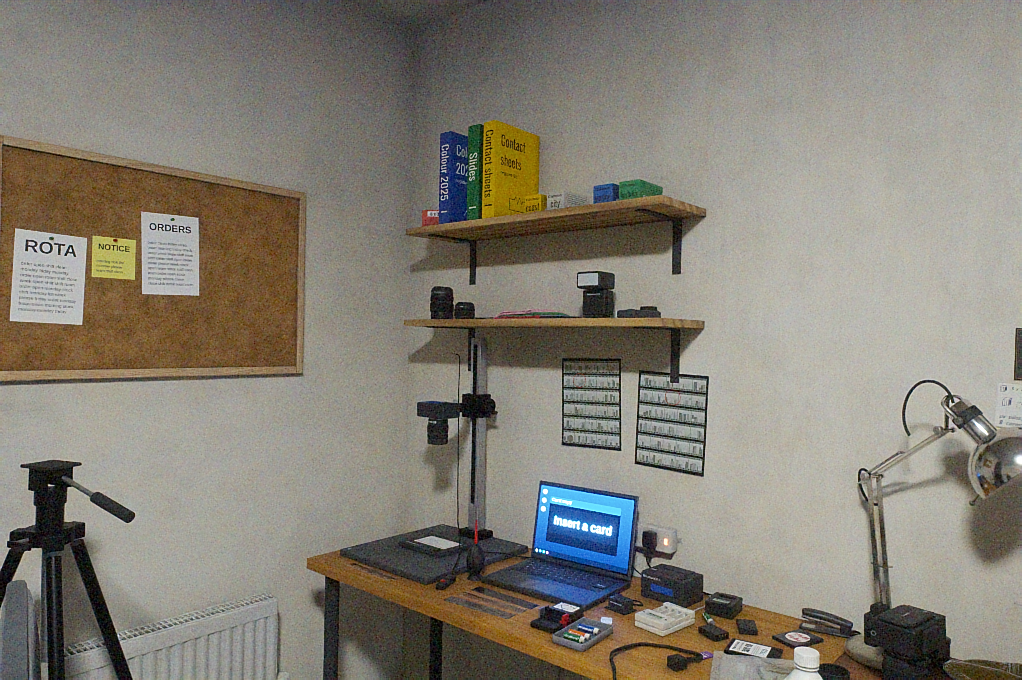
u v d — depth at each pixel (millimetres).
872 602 1543
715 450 1783
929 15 1493
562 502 1967
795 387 1658
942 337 1467
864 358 1563
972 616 1424
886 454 1531
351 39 2346
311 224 2238
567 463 2077
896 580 1514
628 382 1949
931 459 1476
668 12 1890
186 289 1930
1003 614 1391
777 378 1685
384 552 2008
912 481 1498
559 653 1429
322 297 2271
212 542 2007
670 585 1693
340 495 2328
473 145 2046
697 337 1820
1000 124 1409
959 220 1451
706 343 1803
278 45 2148
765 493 1699
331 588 1991
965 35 1450
